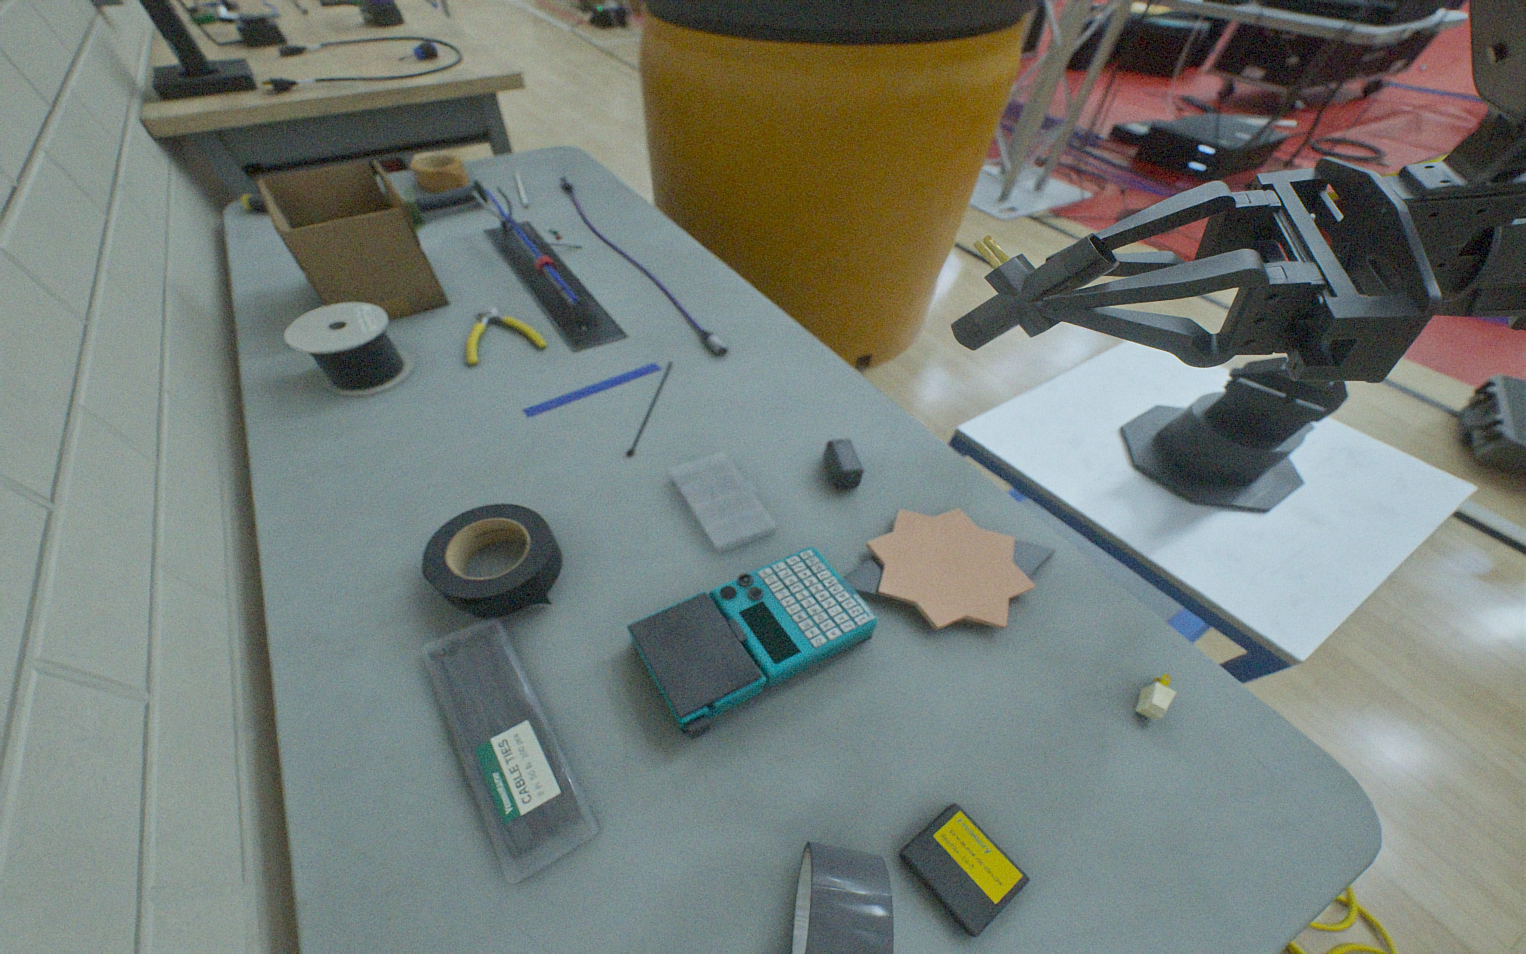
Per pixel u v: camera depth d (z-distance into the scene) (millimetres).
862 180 1373
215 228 1222
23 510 419
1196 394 890
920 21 1129
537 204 1197
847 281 1612
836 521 652
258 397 791
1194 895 424
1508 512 1550
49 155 706
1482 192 210
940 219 1565
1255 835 450
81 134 821
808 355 857
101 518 489
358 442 733
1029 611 578
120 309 687
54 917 311
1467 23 5479
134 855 371
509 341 878
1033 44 4541
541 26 5289
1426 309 196
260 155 1249
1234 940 407
